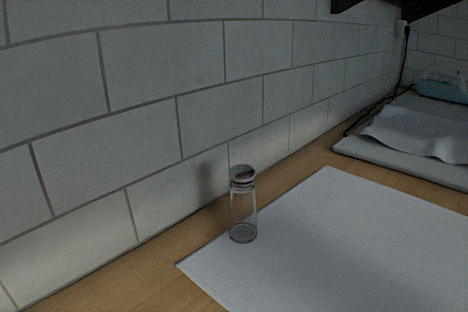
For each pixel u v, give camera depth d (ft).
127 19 1.031
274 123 1.986
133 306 1.051
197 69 1.365
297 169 2.036
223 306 1.057
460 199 1.583
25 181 0.908
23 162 0.888
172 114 1.333
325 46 2.245
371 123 2.704
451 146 2.126
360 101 3.223
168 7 1.145
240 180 1.236
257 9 1.546
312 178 1.913
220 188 1.746
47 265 1.039
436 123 2.627
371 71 3.284
